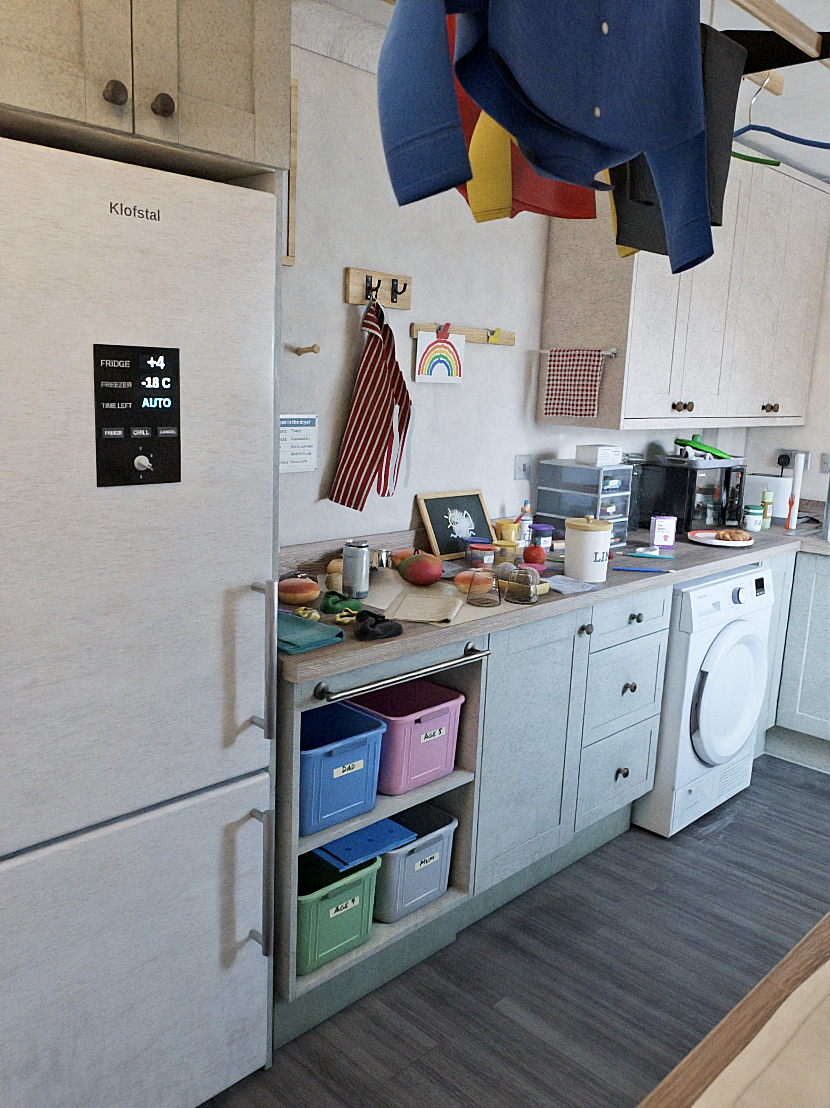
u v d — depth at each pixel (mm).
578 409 3012
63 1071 1569
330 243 2442
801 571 3533
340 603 2177
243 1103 1872
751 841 3039
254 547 1673
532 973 2318
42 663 1420
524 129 969
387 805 2105
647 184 1277
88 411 1405
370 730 2097
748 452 4244
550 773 2547
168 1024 1715
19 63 1260
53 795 1470
